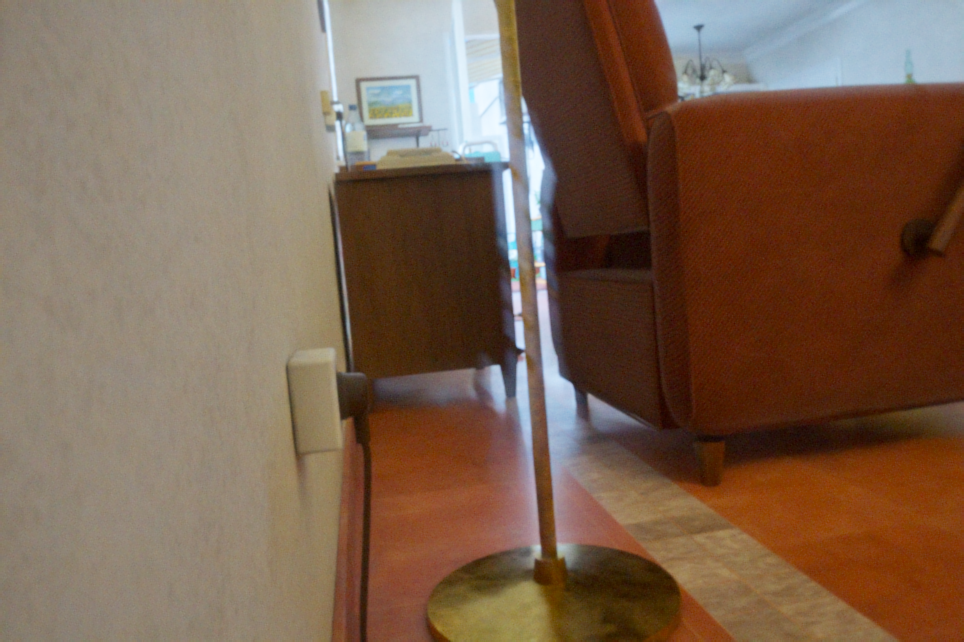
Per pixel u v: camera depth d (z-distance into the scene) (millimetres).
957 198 1074
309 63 1471
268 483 379
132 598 161
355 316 1913
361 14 5844
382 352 1931
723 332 1102
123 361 172
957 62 6286
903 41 6880
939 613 731
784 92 1122
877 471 1164
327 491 794
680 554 930
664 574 841
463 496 1226
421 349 1946
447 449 1528
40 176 135
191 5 296
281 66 739
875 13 7204
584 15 1197
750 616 764
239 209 374
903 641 690
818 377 1129
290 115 801
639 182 1222
